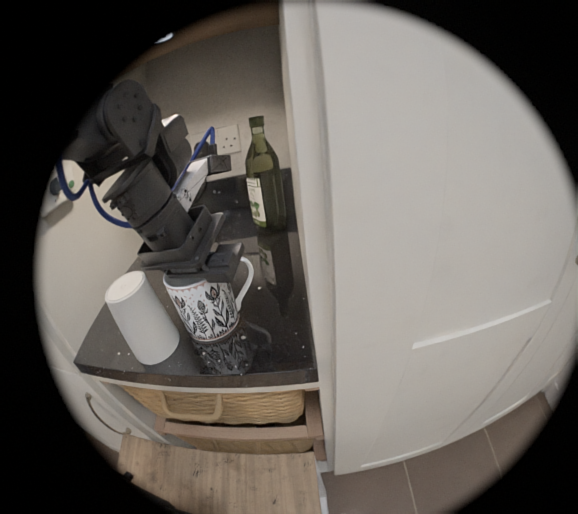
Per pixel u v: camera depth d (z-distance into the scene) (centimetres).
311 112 14.7
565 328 39.1
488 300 25.1
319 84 13.5
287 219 60.9
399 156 15.0
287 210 66.2
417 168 15.5
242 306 35.8
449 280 22.5
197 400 34.7
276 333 31.1
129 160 15.9
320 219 19.3
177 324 33.1
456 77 11.8
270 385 27.6
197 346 29.6
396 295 21.7
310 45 11.6
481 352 30.6
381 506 63.5
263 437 44.7
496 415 67.4
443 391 37.2
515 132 14.0
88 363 25.2
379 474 77.4
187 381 26.5
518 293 25.6
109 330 31.7
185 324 29.3
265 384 27.4
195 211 25.9
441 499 58.6
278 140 63.9
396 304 22.3
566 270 24.2
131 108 12.6
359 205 16.8
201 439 46.2
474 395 43.2
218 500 22.1
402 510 59.4
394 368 28.3
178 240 23.3
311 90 13.7
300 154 16.3
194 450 29.0
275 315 33.9
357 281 20.4
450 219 18.8
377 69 11.4
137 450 26.4
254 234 55.4
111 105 10.2
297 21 10.2
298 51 11.8
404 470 76.6
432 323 25.7
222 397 33.8
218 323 29.5
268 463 28.3
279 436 45.0
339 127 13.7
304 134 15.5
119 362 26.4
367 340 24.6
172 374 25.8
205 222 25.0
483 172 16.4
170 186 23.9
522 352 35.6
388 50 10.5
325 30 9.6
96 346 28.4
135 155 14.9
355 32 9.7
